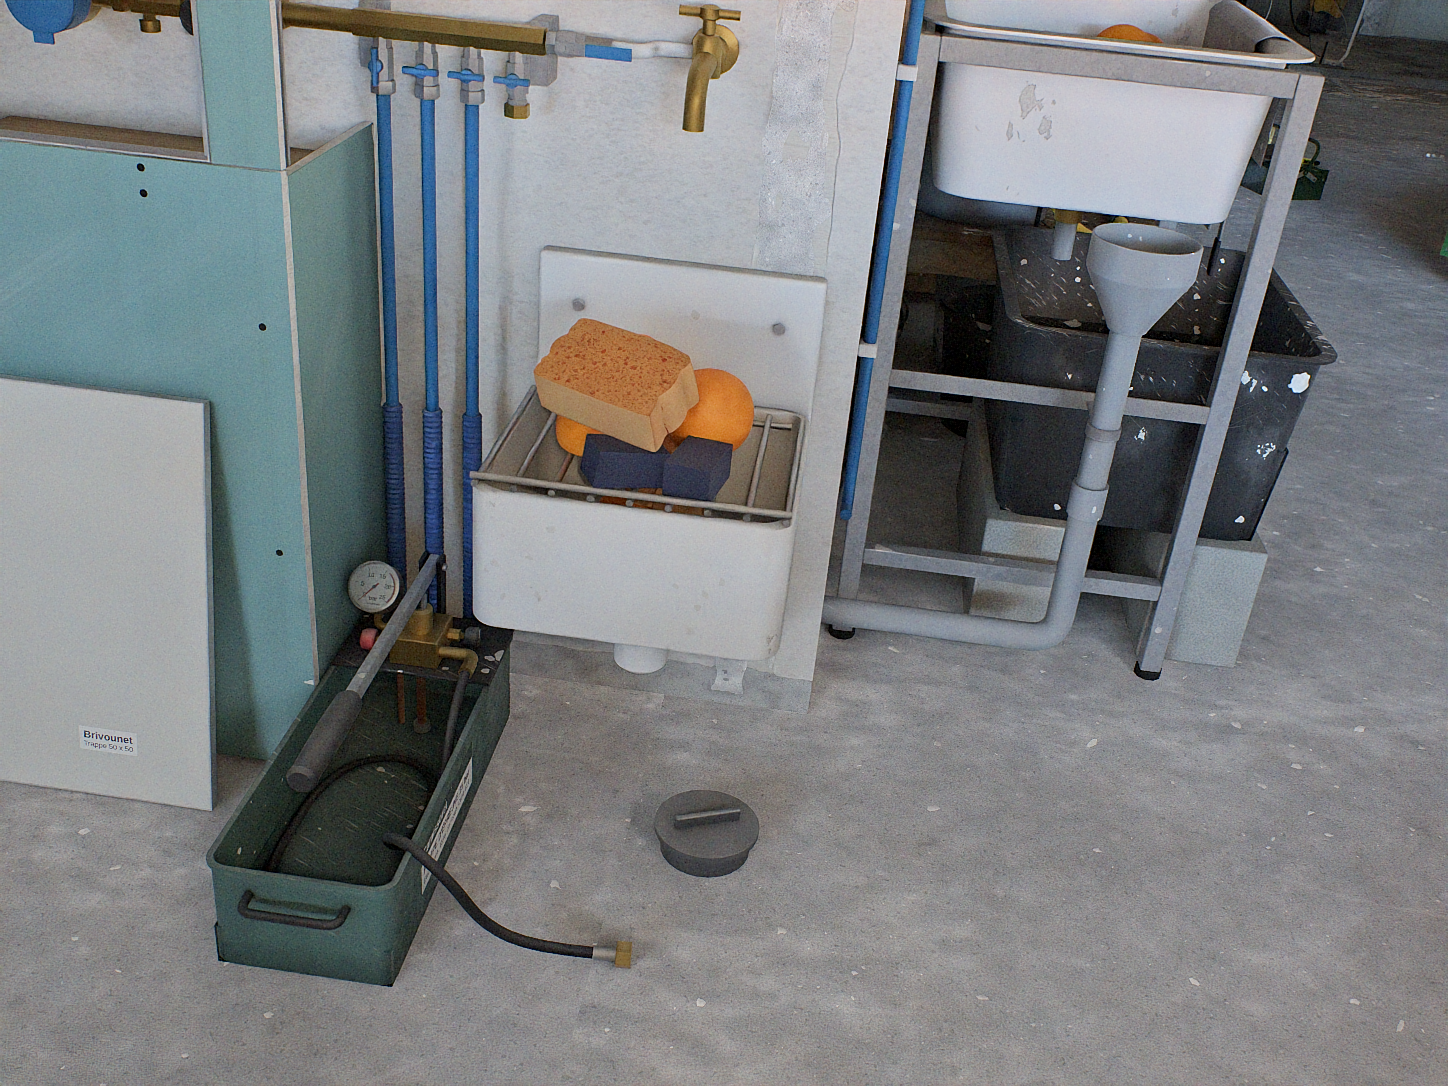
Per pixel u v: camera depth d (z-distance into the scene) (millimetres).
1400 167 5484
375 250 1716
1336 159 5516
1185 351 1942
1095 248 1719
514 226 1691
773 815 1771
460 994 1477
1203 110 1783
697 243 1674
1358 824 1853
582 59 1591
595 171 1648
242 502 1593
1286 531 2598
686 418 1513
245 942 1467
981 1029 1493
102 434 1547
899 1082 1424
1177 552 2018
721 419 1509
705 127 1610
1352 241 4449
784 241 1658
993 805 1825
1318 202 4868
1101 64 1728
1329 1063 1492
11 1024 1396
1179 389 1973
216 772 1687
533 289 1725
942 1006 1517
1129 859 1754
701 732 1911
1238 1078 1464
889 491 2608
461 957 1522
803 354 1692
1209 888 1719
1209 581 2100
